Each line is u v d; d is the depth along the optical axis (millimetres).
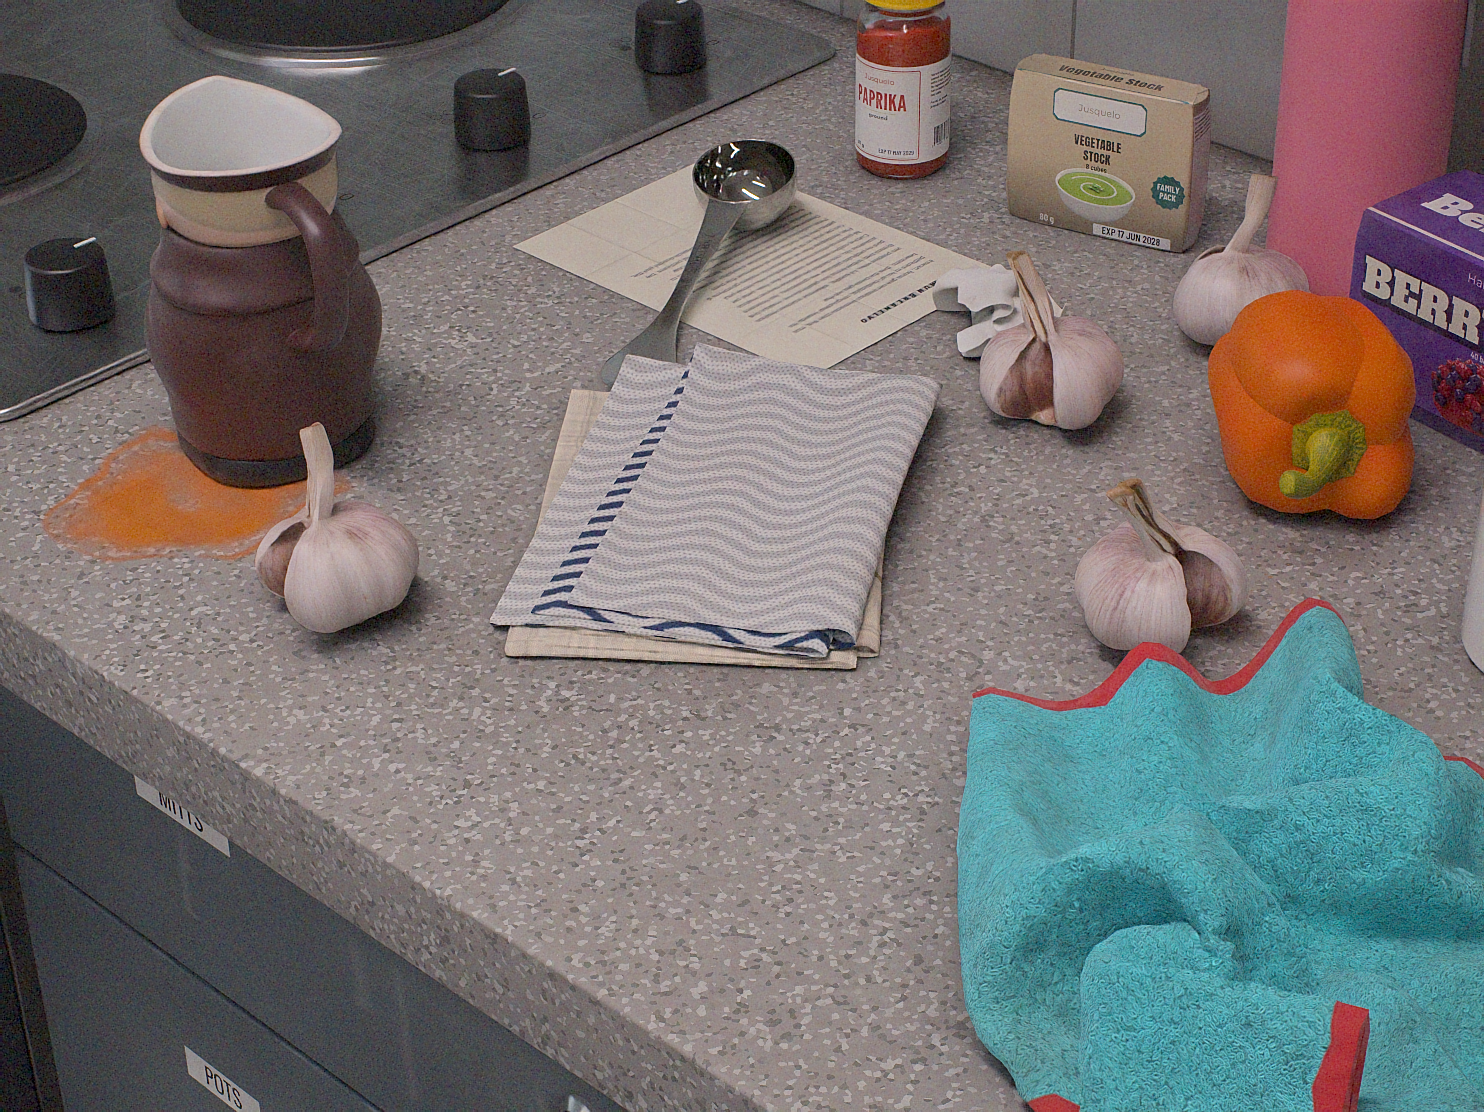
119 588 1033
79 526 1069
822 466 1077
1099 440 1112
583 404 1132
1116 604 966
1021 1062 797
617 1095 859
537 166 1318
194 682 983
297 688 979
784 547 1032
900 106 1290
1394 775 846
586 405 1132
